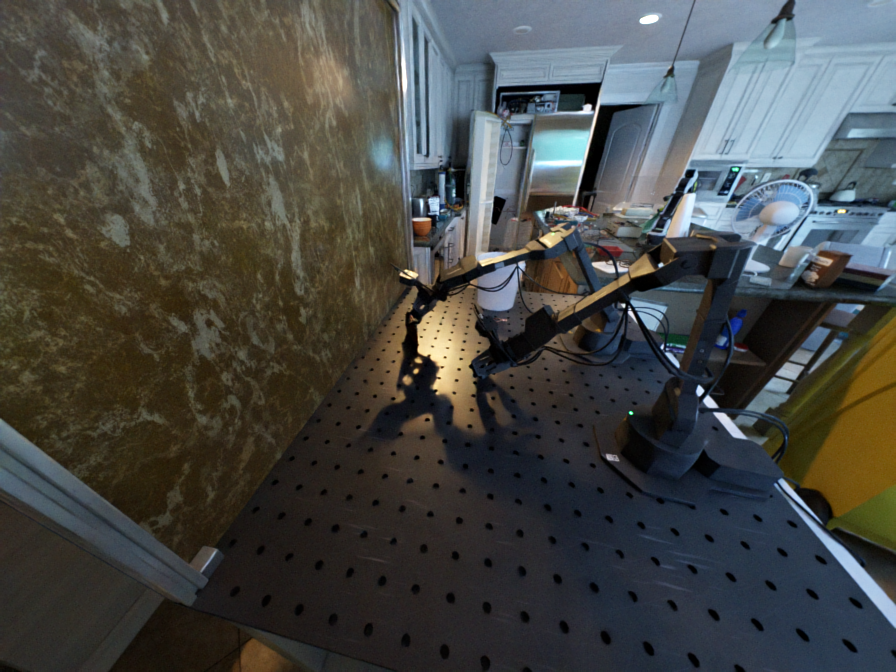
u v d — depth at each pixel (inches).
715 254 13.81
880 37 107.09
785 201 49.22
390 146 38.69
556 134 136.12
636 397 28.63
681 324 62.36
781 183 126.52
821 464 47.55
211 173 14.95
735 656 13.64
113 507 11.35
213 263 15.57
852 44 112.92
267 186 18.68
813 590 15.75
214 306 15.88
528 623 14.61
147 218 12.39
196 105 13.89
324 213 25.25
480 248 167.52
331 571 16.44
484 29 101.30
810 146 131.84
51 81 9.40
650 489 20.23
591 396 28.78
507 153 160.10
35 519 9.93
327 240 26.14
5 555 25.99
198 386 15.44
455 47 117.36
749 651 13.79
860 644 13.99
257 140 17.55
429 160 112.17
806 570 16.52
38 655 28.75
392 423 25.73
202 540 16.63
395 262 45.70
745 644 13.98
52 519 9.68
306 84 21.32
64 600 30.23
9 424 9.27
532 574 16.34
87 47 10.12
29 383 9.60
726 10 88.25
